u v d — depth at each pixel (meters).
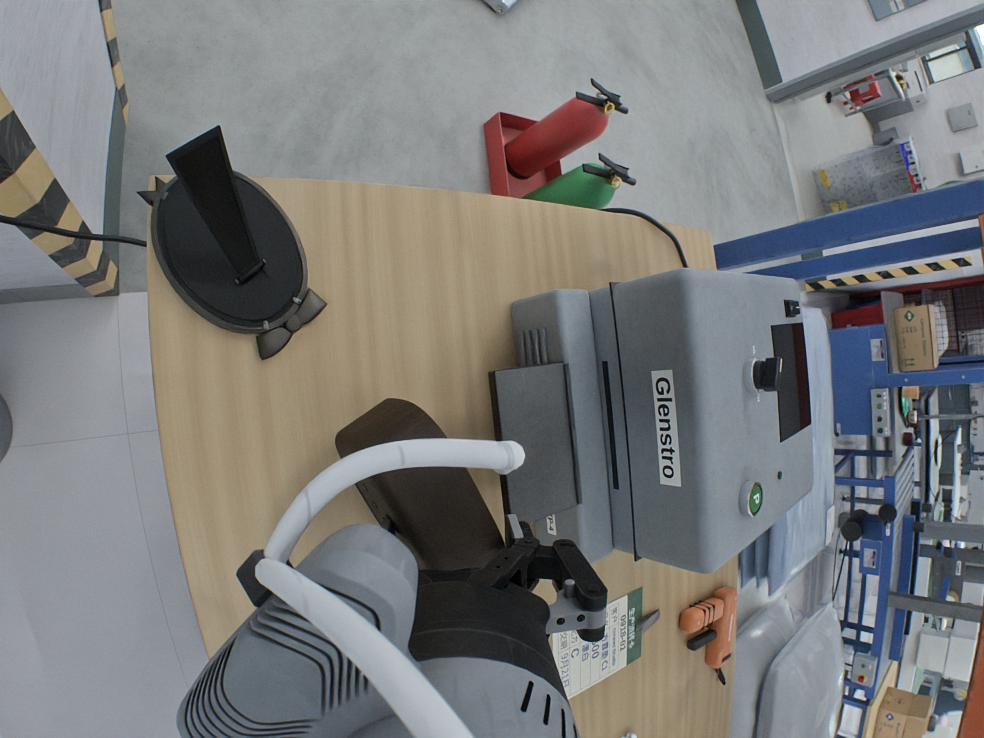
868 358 2.132
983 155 4.342
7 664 0.600
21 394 0.697
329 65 1.125
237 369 0.303
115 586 0.767
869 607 3.872
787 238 0.591
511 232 0.447
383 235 0.373
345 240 0.354
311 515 0.109
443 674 0.108
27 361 0.709
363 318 0.359
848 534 2.456
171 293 0.279
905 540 2.130
